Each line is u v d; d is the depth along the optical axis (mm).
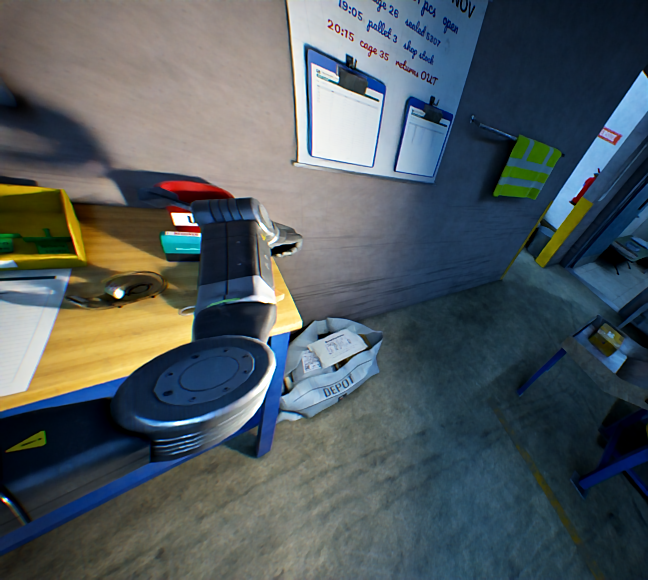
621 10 1507
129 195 873
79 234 760
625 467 1508
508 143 1602
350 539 1207
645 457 1430
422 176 1354
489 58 1193
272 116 899
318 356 1461
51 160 783
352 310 1785
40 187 768
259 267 424
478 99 1282
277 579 1101
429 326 2126
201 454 1233
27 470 254
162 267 781
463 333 2222
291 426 1369
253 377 324
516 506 1515
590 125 2032
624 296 4268
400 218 1474
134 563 1057
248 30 781
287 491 1230
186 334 683
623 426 1985
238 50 792
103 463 270
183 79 780
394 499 1327
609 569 1537
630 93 3330
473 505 1434
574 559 1490
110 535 1079
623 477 1924
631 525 1735
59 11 676
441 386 1795
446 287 2385
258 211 488
